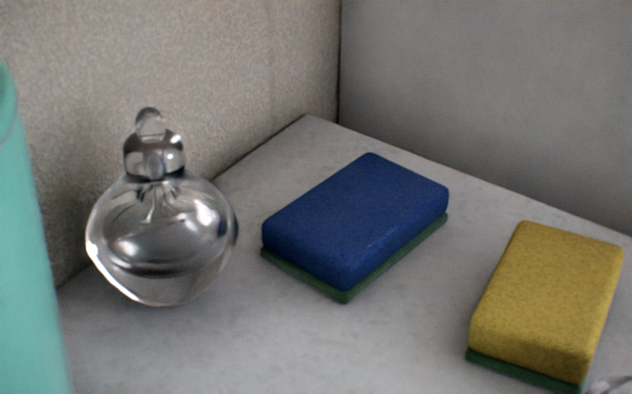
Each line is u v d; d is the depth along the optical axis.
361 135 0.680
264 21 0.620
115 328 0.513
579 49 0.592
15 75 0.459
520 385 0.482
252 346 0.503
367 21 0.684
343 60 0.718
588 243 0.524
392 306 0.530
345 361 0.495
